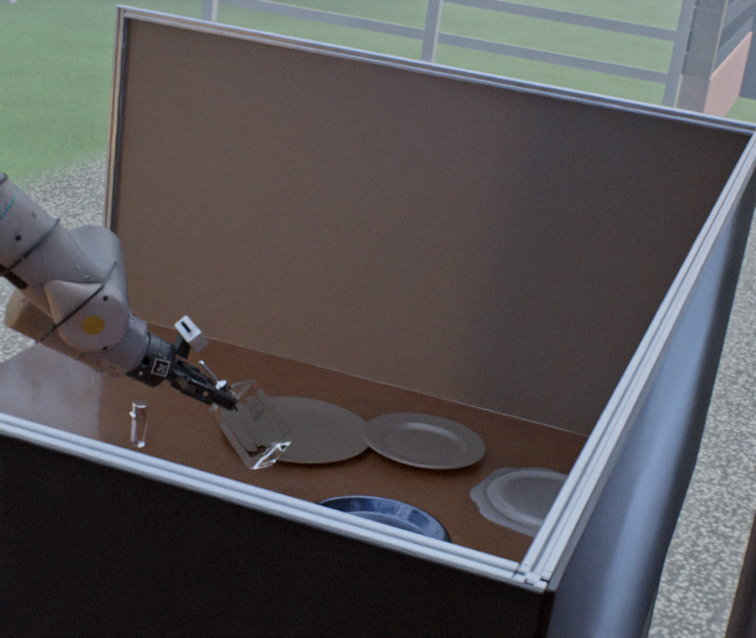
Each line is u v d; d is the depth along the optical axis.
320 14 11.867
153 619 0.862
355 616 0.810
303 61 2.622
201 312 2.855
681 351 1.346
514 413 2.677
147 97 2.757
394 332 2.717
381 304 2.709
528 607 0.769
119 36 2.719
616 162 2.471
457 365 2.690
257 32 2.616
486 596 0.776
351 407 2.619
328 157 2.660
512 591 0.769
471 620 0.784
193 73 2.708
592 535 0.897
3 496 0.876
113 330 1.832
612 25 11.070
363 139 2.625
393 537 0.807
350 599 0.808
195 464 2.305
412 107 2.573
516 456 2.506
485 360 2.667
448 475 2.394
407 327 2.704
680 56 10.873
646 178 2.461
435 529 2.168
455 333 2.673
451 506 2.283
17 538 0.882
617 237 2.509
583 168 2.495
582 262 2.545
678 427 1.631
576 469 0.924
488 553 2.148
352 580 0.804
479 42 11.472
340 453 2.396
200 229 2.801
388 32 11.710
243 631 0.841
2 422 0.883
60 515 0.864
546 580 0.781
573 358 2.604
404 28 11.653
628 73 11.135
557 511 0.861
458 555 0.796
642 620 1.916
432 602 0.789
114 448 0.863
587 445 0.965
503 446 2.541
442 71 2.518
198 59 2.696
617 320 2.553
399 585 0.794
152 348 2.026
